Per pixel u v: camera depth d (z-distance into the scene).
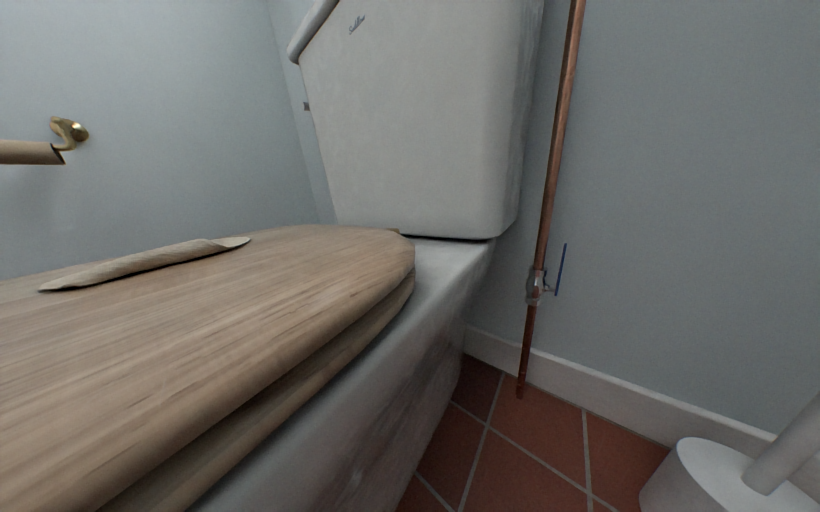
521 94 0.226
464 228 0.260
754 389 0.261
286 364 0.063
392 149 0.292
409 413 0.244
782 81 0.191
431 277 0.181
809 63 0.181
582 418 0.386
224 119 0.624
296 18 0.595
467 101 0.209
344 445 0.098
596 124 0.277
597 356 0.367
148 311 0.075
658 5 0.220
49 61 0.403
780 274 0.224
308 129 0.741
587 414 0.390
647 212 0.273
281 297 0.080
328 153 0.398
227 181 0.649
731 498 0.196
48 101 0.407
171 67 0.528
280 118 0.744
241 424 0.059
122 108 0.478
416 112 0.249
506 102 0.199
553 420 0.387
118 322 0.070
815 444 0.164
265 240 0.196
